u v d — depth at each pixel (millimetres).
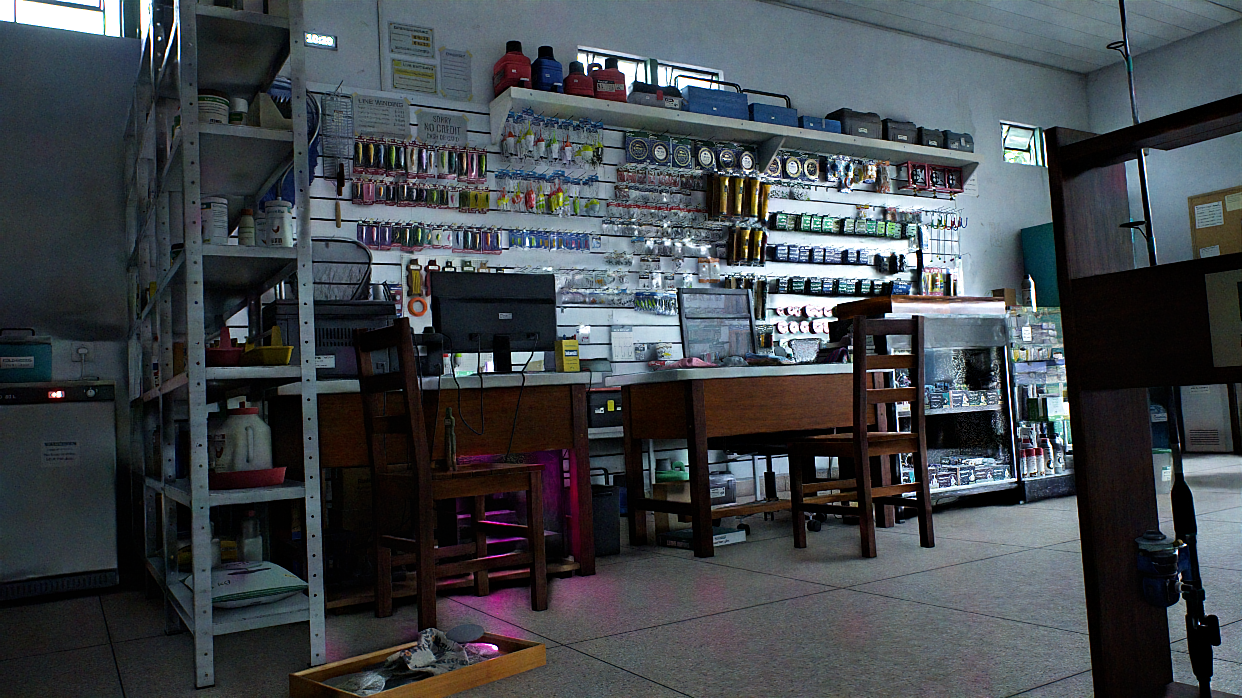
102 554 3641
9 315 4023
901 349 4498
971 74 7591
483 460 3525
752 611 2703
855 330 3513
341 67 4876
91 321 4182
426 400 3187
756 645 2325
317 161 4749
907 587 2912
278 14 2504
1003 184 7686
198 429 2261
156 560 3421
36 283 4085
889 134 6617
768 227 6289
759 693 1943
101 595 3615
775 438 4221
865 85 6929
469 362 5067
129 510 4197
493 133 5235
